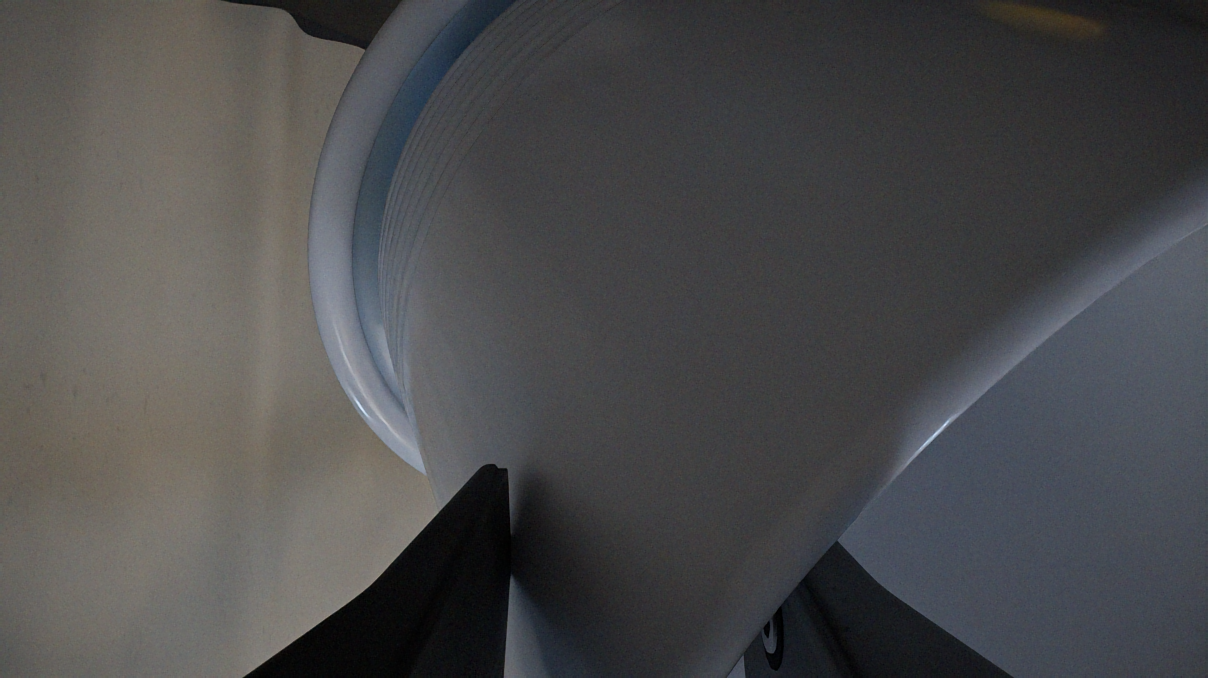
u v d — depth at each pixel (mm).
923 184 71
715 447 70
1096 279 59
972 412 204
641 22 122
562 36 132
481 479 87
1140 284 164
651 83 107
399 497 714
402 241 149
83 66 533
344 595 655
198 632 572
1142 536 169
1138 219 59
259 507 599
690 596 66
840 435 62
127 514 537
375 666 55
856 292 68
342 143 159
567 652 80
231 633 581
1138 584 168
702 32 110
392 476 712
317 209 164
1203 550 160
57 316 514
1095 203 62
